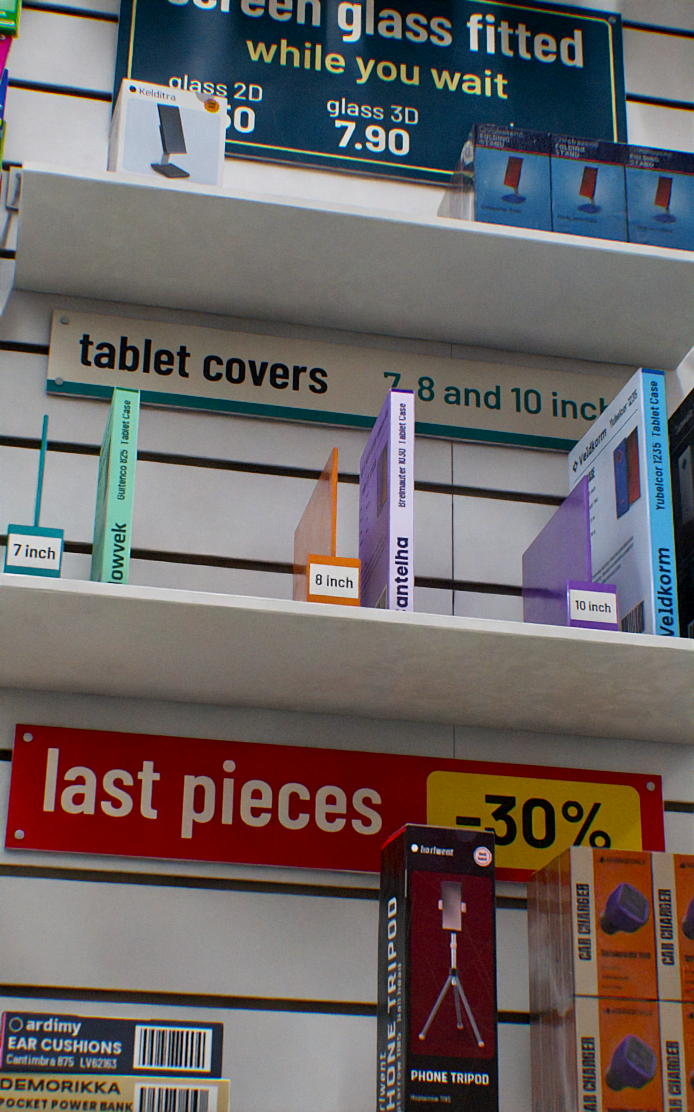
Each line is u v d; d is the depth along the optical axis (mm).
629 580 1551
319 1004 1535
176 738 1577
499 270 1669
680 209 1700
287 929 1540
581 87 1949
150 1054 1273
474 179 1672
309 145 1845
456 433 1753
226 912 1535
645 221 1687
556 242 1626
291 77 1873
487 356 1802
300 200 1585
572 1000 1402
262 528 1678
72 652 1480
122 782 1551
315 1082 1497
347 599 1428
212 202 1576
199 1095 1267
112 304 1735
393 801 1597
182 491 1675
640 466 1554
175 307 1741
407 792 1603
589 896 1430
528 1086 1533
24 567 1381
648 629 1497
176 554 1655
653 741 1680
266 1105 1481
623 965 1414
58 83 1818
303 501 1698
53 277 1695
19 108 1797
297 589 1595
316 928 1546
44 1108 1246
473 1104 1324
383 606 1485
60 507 1644
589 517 1509
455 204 1743
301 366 1745
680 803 1676
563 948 1435
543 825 1618
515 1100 1526
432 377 1771
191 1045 1282
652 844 1633
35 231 1623
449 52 1929
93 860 1528
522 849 1605
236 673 1521
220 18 1882
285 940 1536
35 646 1469
